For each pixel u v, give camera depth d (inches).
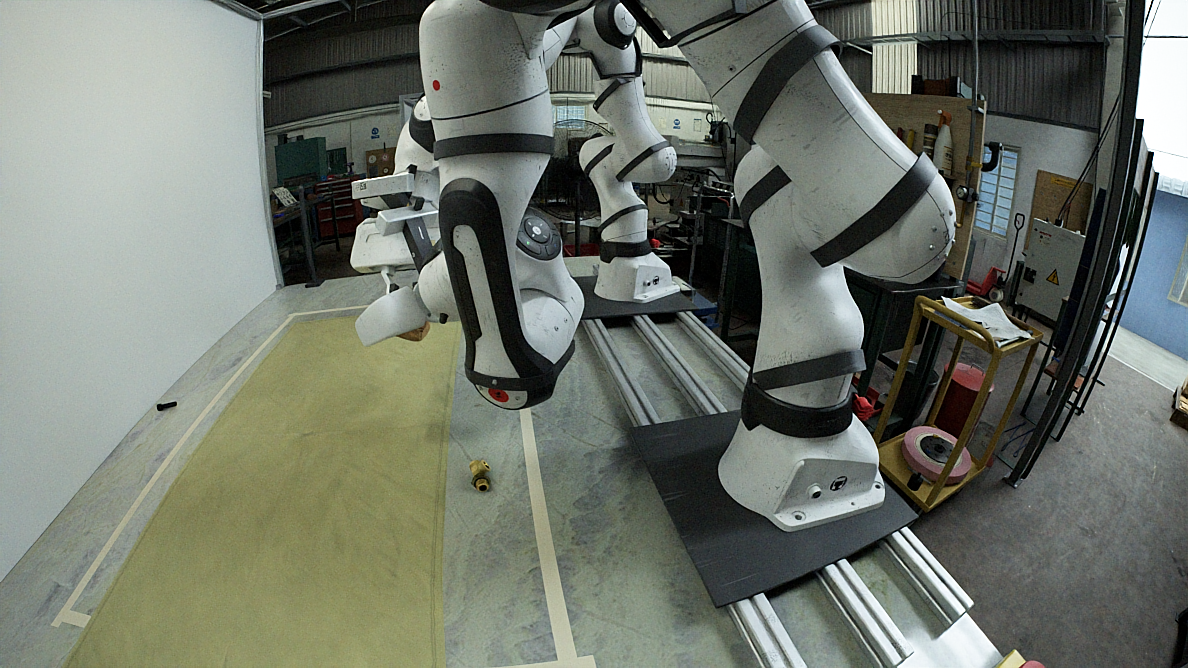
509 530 18.25
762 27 8.85
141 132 19.60
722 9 8.75
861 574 14.93
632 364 32.81
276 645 10.54
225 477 18.22
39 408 10.84
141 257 22.03
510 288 14.84
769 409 16.19
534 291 18.88
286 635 11.11
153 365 23.58
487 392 17.38
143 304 22.51
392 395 27.91
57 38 8.70
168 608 9.79
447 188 13.12
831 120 10.00
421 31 10.68
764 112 10.42
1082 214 105.41
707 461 20.76
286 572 13.89
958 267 55.51
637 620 14.15
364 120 312.31
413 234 20.64
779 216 14.44
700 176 239.89
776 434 16.38
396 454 22.41
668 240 199.76
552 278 18.26
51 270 12.19
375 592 14.15
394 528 17.55
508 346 15.86
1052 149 113.27
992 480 56.52
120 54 14.56
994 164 88.75
